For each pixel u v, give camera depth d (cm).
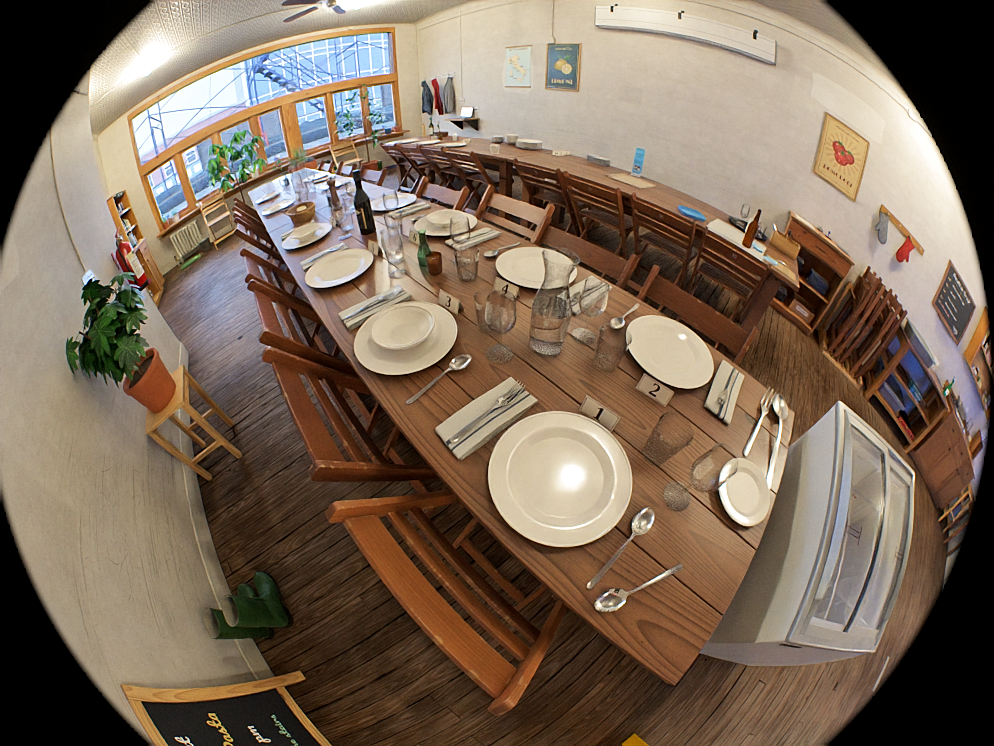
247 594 83.7
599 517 48.4
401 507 61.9
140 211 222.6
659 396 65.5
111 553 30.9
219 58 153.1
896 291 98.2
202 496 114.1
